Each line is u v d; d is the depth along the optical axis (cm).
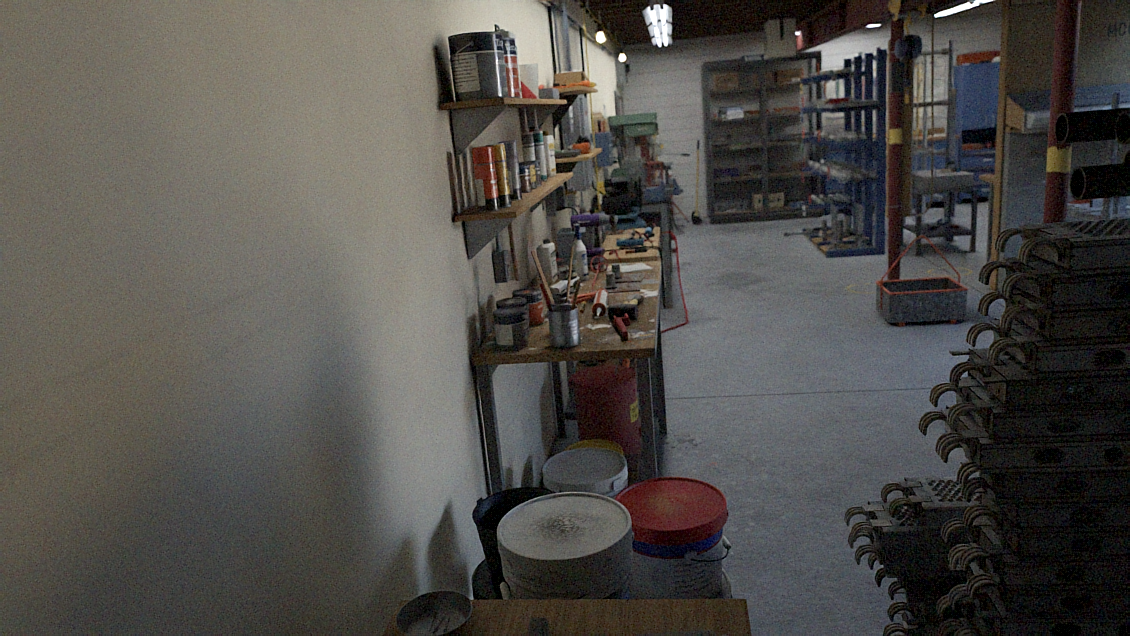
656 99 1115.9
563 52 508.7
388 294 191.0
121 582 97.4
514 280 335.6
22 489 83.7
